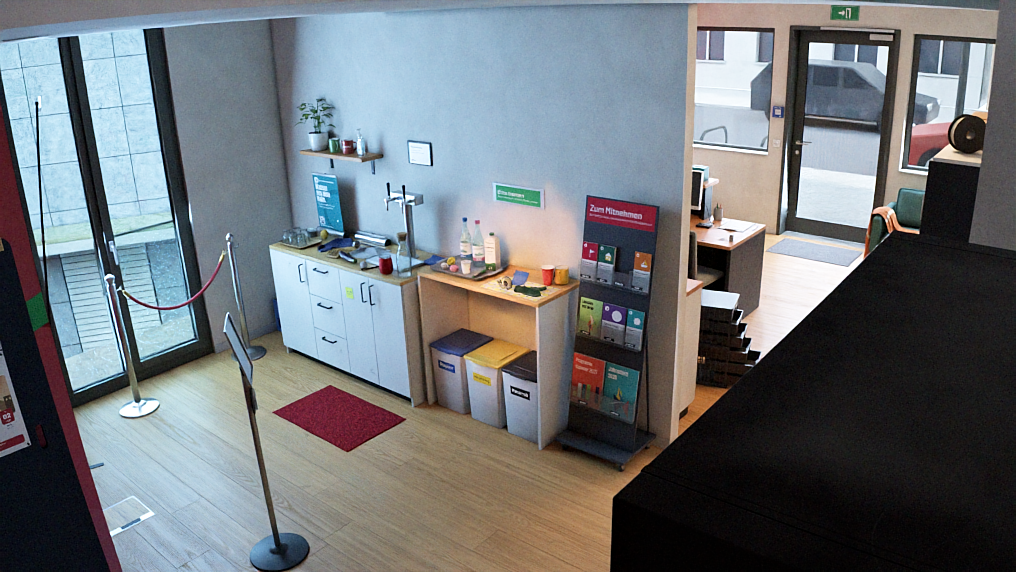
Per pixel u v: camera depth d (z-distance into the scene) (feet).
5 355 9.039
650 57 12.494
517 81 14.401
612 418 14.253
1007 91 4.269
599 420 14.452
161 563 11.834
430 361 16.462
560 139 14.175
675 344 13.894
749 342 17.334
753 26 26.163
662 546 1.020
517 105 14.575
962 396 1.266
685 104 12.354
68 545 9.991
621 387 13.984
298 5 3.638
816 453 1.130
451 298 16.586
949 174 11.757
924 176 23.965
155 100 17.000
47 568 9.773
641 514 1.028
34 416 9.432
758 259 20.668
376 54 16.631
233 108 18.506
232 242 18.357
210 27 17.526
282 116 19.559
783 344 1.499
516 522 12.794
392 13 15.950
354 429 15.796
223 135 18.451
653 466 1.120
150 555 12.016
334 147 17.807
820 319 1.610
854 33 24.575
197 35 17.313
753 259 20.356
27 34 4.580
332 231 18.908
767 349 18.809
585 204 14.257
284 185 20.195
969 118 11.933
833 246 26.473
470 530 12.624
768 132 27.388
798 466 1.100
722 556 0.959
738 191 28.482
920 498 1.006
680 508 1.021
